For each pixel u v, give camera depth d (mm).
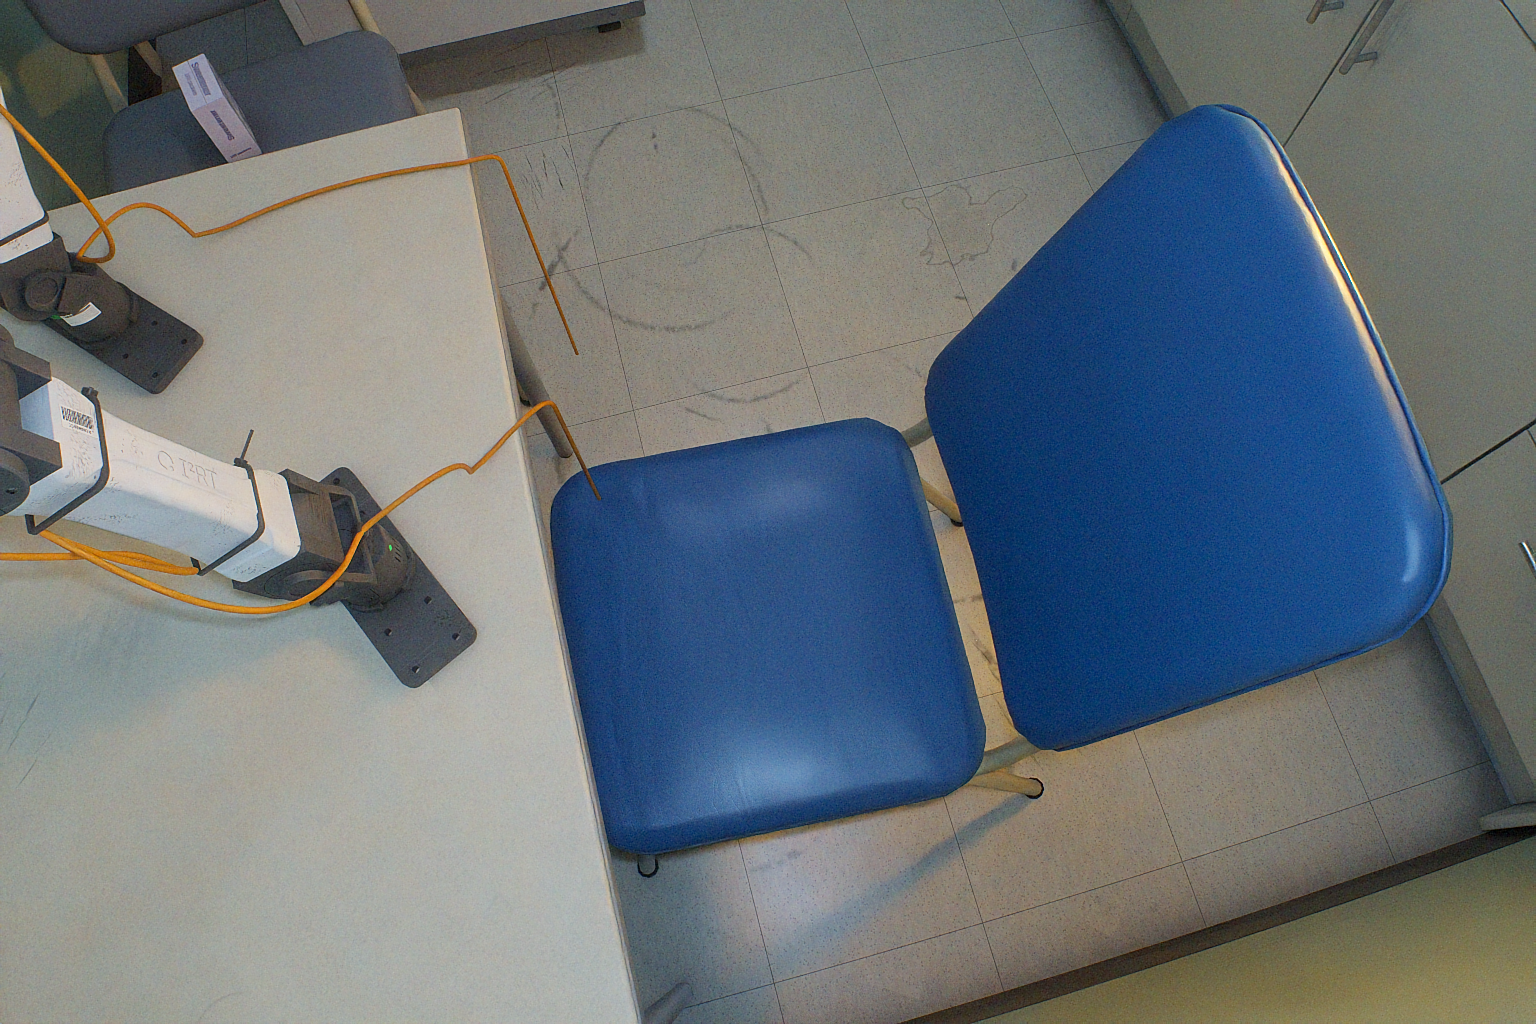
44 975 724
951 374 1029
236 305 932
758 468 1161
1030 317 912
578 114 1937
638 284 1794
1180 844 1435
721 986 1384
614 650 1087
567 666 806
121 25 1306
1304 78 1413
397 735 785
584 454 1678
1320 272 665
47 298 815
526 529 844
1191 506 752
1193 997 1040
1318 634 652
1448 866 1317
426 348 909
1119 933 1395
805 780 1036
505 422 880
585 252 1821
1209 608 735
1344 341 648
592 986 717
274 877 748
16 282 788
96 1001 718
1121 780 1470
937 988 1376
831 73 1958
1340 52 1327
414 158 987
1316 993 897
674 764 1041
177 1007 716
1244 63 1538
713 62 1976
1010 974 1380
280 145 1349
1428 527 596
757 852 1447
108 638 818
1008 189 1850
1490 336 1203
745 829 1030
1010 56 1965
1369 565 619
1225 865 1423
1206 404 739
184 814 766
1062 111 1913
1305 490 664
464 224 957
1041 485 917
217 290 938
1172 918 1399
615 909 740
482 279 934
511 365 917
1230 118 714
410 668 793
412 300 928
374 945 730
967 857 1437
